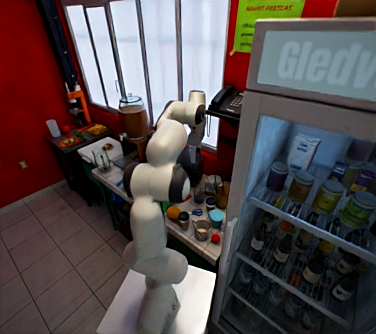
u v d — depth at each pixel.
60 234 2.182
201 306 0.927
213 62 1.280
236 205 0.752
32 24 1.998
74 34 2.142
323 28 0.388
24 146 2.334
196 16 1.219
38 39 2.073
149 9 1.409
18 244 2.090
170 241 1.364
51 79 2.281
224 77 1.195
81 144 2.135
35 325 1.527
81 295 1.691
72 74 2.313
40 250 2.031
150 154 0.612
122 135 1.644
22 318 1.565
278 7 0.886
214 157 1.555
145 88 1.803
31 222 2.319
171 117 0.878
